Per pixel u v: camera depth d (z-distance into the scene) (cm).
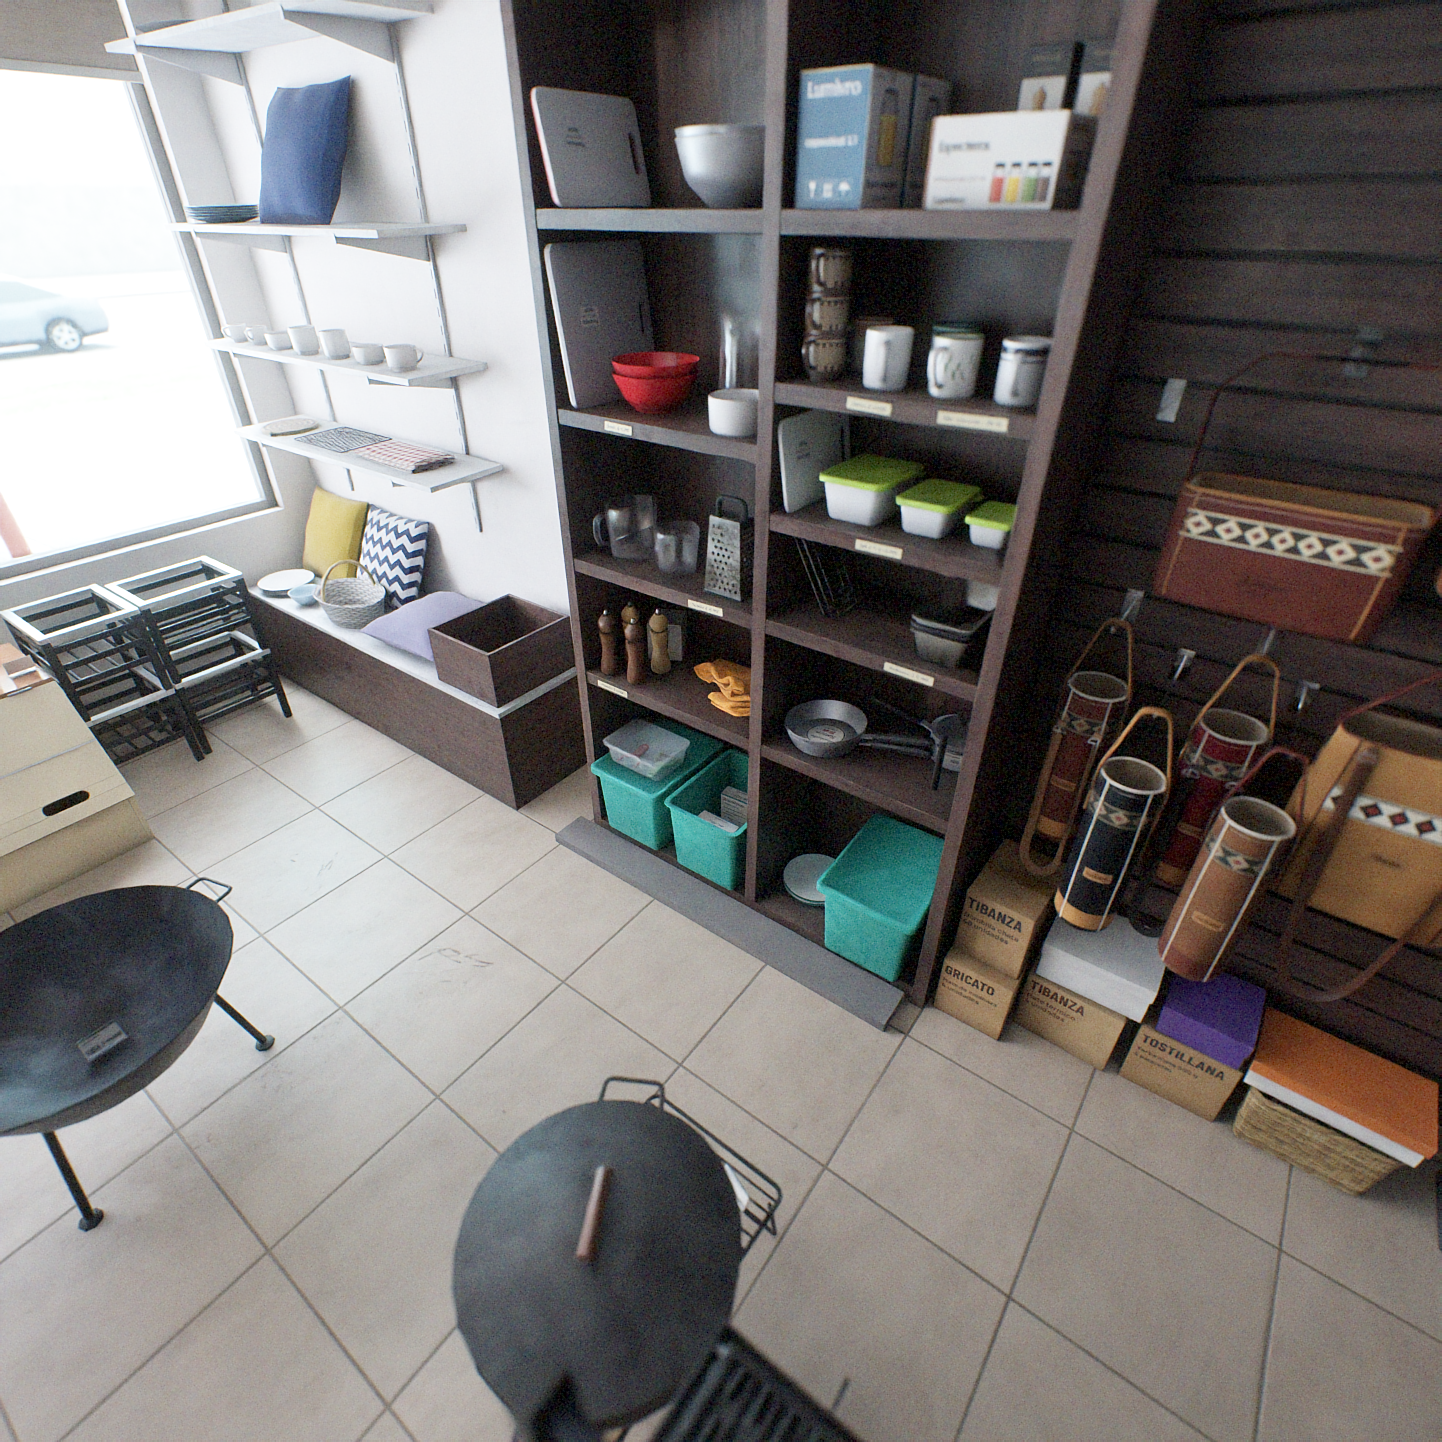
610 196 167.4
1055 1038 190.5
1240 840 134.8
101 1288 149.0
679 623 222.0
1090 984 177.8
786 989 205.3
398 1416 133.3
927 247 149.2
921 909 188.3
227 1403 134.7
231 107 255.6
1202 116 117.6
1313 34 107.4
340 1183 165.0
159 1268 151.8
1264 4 108.9
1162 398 136.3
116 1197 162.7
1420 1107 152.9
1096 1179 165.3
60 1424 132.4
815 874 228.0
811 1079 184.3
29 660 240.5
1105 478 147.6
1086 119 113.2
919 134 131.4
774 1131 174.1
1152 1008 178.1
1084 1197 162.3
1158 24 96.6
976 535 143.5
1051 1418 132.9
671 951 215.8
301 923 224.4
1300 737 147.4
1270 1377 137.4
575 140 158.5
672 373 170.0
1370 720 135.4
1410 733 133.2
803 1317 144.9
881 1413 133.4
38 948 173.9
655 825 233.4
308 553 325.3
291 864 244.4
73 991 174.7
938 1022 197.0
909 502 145.1
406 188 224.9
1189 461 138.3
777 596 174.2
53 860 233.1
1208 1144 171.4
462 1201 161.9
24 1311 146.0
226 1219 159.1
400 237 221.4
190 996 173.7
